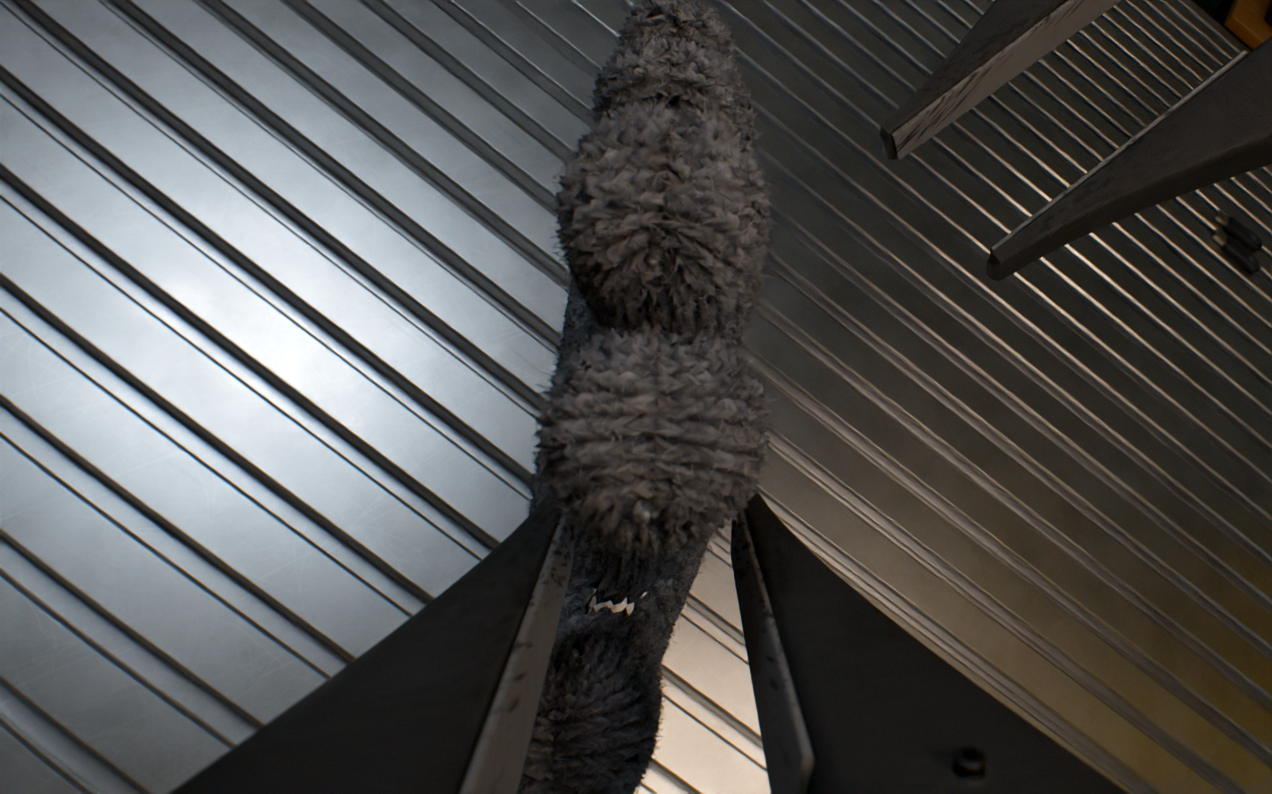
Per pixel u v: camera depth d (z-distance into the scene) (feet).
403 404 1.181
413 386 1.199
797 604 0.347
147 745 0.883
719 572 1.268
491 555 0.372
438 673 0.272
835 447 1.474
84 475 1.003
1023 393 1.750
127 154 1.172
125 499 1.010
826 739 0.256
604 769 0.385
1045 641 1.478
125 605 0.932
